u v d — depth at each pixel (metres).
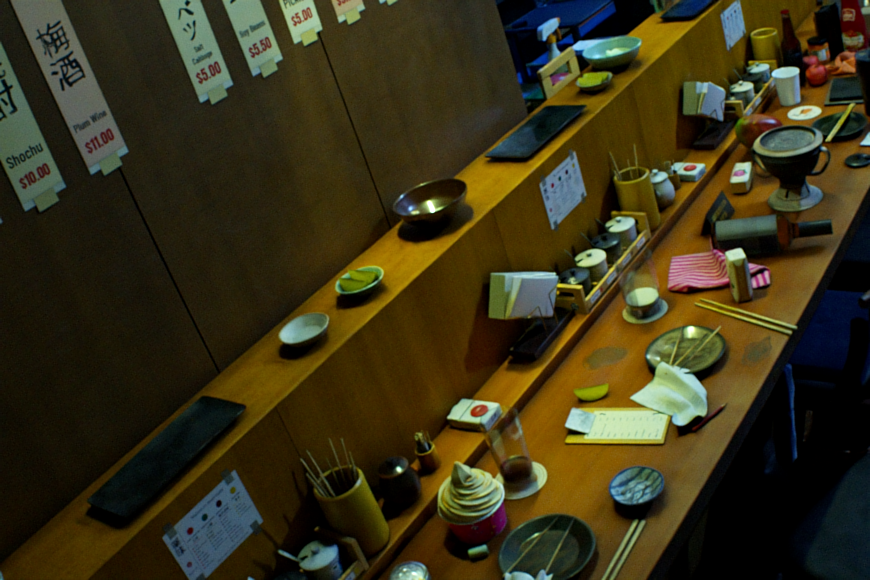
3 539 1.297
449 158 2.012
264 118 1.620
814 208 2.103
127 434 1.457
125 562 1.256
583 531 1.452
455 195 1.866
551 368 1.868
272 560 1.468
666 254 2.131
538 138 2.042
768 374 1.666
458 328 1.784
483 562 1.484
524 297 1.820
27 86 1.277
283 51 1.638
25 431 1.318
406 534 1.569
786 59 2.698
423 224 1.791
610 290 2.023
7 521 1.301
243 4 1.559
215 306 1.574
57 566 1.250
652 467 1.553
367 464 1.622
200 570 1.357
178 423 1.464
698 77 2.501
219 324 1.583
